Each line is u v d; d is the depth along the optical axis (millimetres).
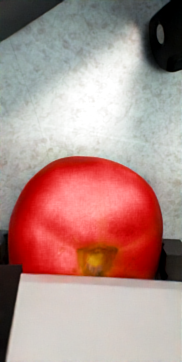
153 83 148
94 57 140
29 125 140
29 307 65
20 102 138
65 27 135
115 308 67
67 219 96
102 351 56
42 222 99
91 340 58
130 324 62
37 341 57
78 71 140
